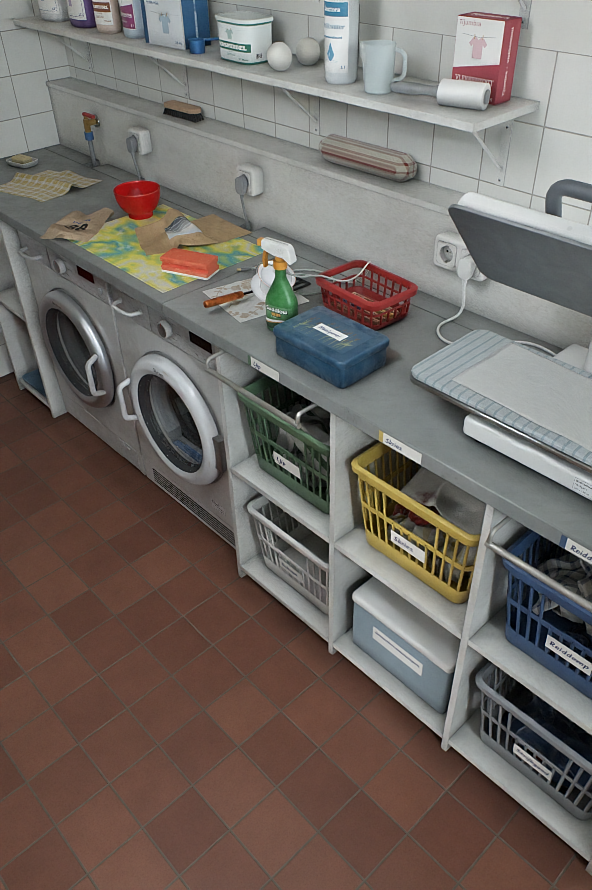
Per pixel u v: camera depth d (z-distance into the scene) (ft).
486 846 5.655
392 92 5.542
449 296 6.203
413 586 5.705
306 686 6.789
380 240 6.501
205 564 8.002
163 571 7.935
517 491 4.350
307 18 6.467
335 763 6.202
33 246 8.463
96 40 7.609
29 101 9.581
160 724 6.518
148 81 8.583
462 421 4.904
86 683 6.862
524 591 5.644
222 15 6.435
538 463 4.362
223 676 6.891
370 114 6.423
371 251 6.641
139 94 8.830
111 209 8.098
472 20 5.022
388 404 5.076
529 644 5.079
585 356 5.172
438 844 5.674
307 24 6.496
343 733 6.414
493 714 6.172
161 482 8.822
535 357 4.853
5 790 6.078
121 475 9.207
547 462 4.311
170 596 7.661
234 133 7.541
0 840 5.765
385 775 6.111
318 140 7.013
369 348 5.218
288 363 5.520
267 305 5.778
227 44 6.454
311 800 5.961
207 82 7.823
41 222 7.840
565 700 4.906
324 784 6.062
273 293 5.693
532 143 5.444
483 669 5.677
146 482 9.092
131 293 6.657
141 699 6.718
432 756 6.233
